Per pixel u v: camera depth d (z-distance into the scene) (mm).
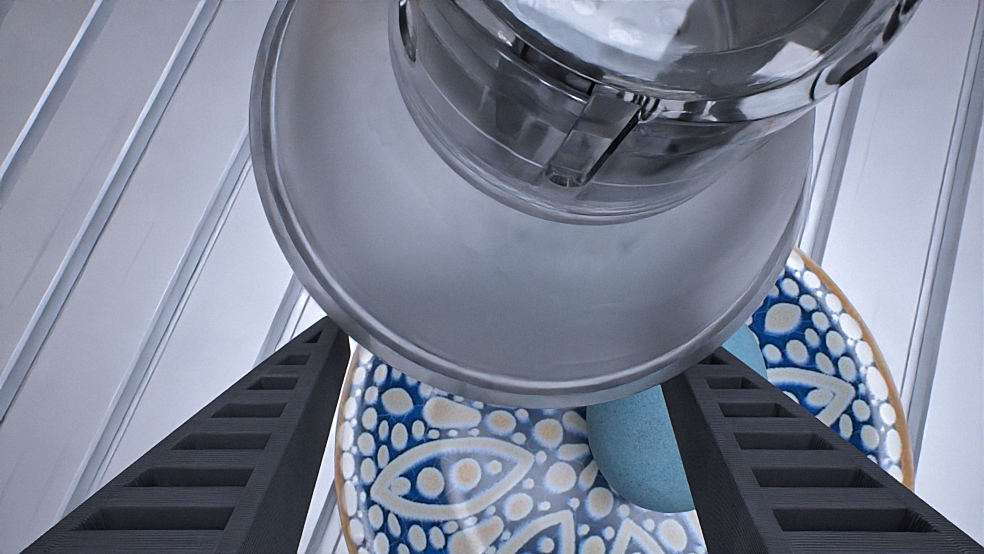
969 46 311
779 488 92
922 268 285
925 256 286
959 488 261
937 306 285
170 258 304
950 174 308
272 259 301
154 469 98
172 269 302
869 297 283
